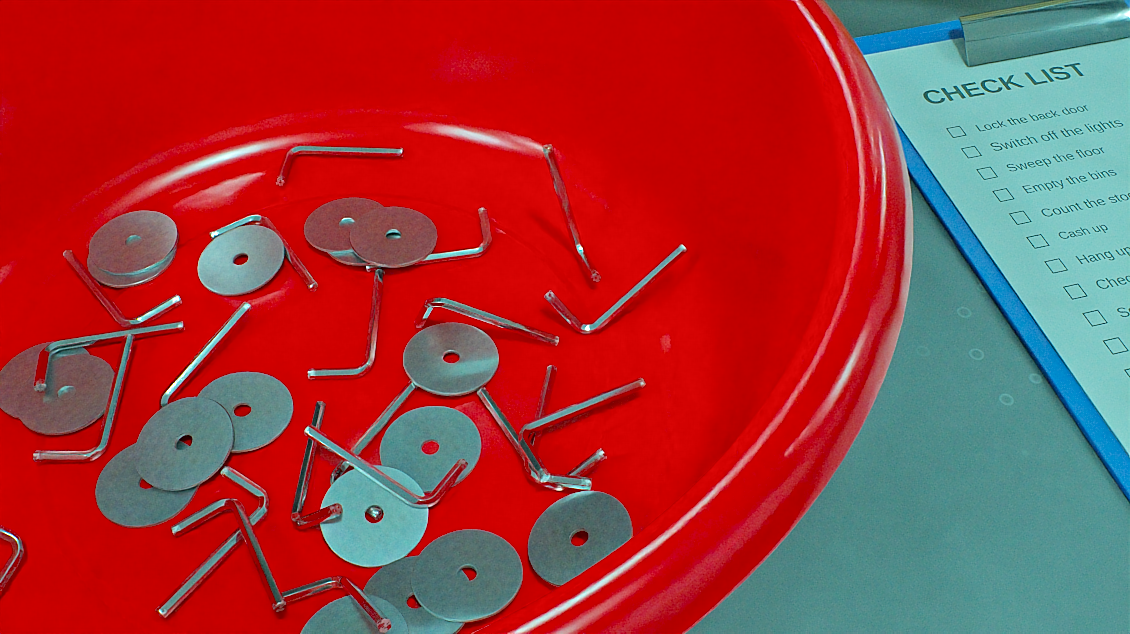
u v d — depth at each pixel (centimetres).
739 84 39.1
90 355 43.4
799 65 34.9
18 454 41.1
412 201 49.3
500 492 39.5
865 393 26.3
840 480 41.5
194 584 36.6
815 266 31.2
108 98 47.2
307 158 51.4
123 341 43.1
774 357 34.0
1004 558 39.3
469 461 40.2
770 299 36.8
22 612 37.0
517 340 44.0
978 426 43.0
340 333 44.4
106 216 48.6
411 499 38.4
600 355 43.6
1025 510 40.5
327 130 51.8
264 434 40.9
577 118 48.3
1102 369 44.1
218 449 39.9
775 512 24.0
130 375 43.1
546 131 49.8
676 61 42.2
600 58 45.6
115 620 36.7
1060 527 40.1
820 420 25.2
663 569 22.7
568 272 46.6
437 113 51.5
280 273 46.5
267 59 49.6
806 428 24.9
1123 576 38.8
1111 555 39.3
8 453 41.1
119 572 37.7
